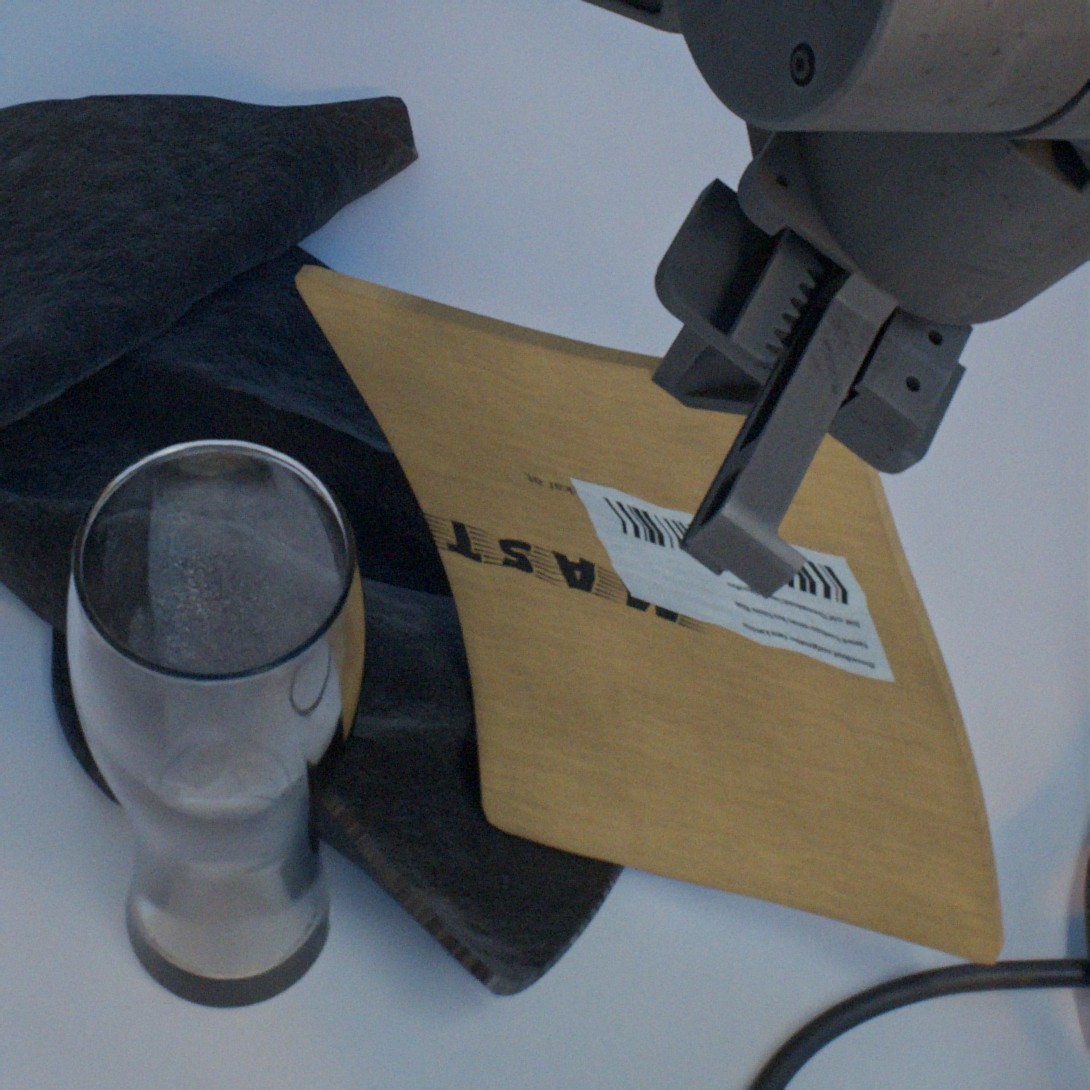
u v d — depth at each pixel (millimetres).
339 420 820
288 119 876
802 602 620
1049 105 391
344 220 888
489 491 669
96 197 851
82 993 712
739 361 494
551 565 680
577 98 928
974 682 783
